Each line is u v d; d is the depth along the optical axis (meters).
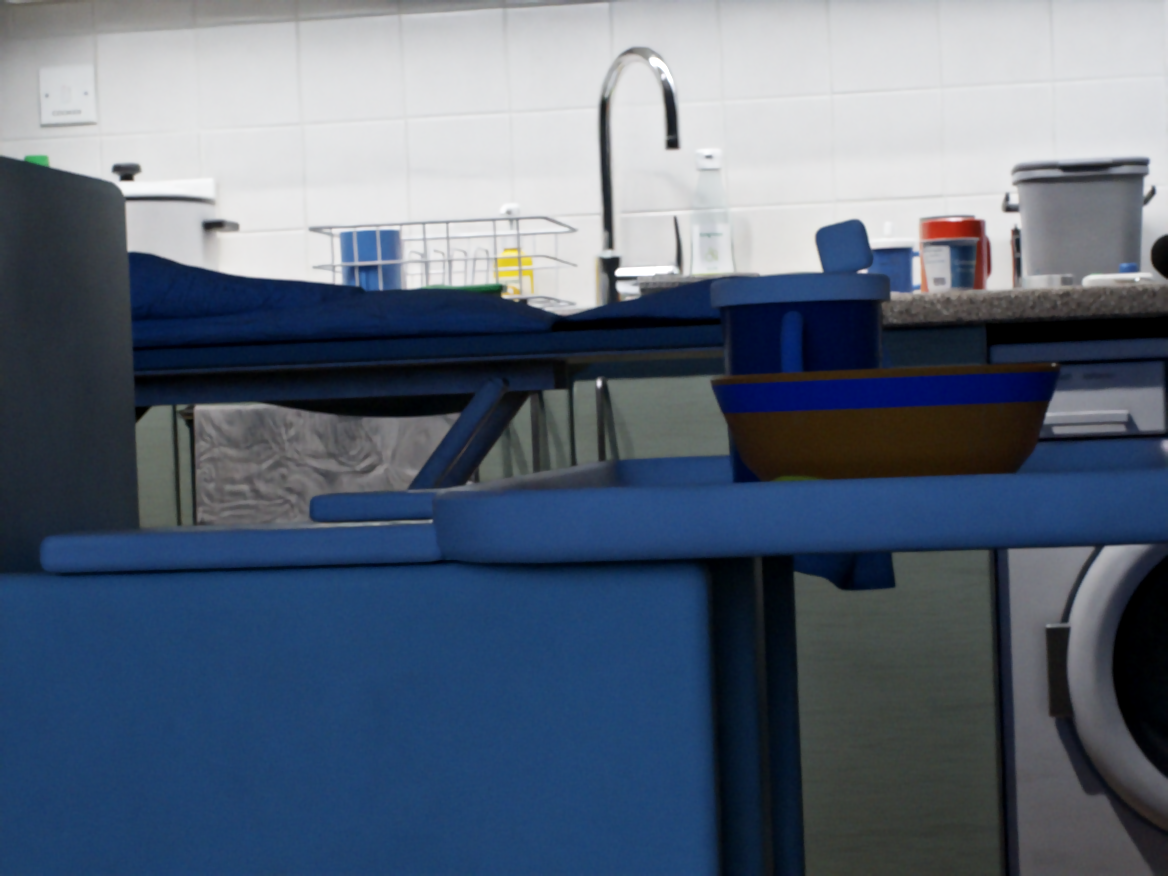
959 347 3.172
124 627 0.843
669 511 0.782
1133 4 3.690
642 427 3.234
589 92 3.811
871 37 3.747
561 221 3.484
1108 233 3.502
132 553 0.834
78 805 0.846
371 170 3.864
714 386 0.942
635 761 0.818
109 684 0.844
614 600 0.818
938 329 3.178
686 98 3.790
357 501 1.167
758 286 1.082
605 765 0.820
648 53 3.592
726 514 0.780
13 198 1.053
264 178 3.889
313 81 3.874
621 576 0.818
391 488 3.203
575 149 3.817
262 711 0.836
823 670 3.207
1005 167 3.722
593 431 3.244
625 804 0.819
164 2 3.906
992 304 3.144
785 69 3.767
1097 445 1.167
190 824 0.841
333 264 3.394
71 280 1.116
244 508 3.243
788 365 1.051
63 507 1.097
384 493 1.167
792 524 0.777
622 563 0.820
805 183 3.767
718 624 0.970
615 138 3.808
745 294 1.086
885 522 0.773
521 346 1.945
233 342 1.982
